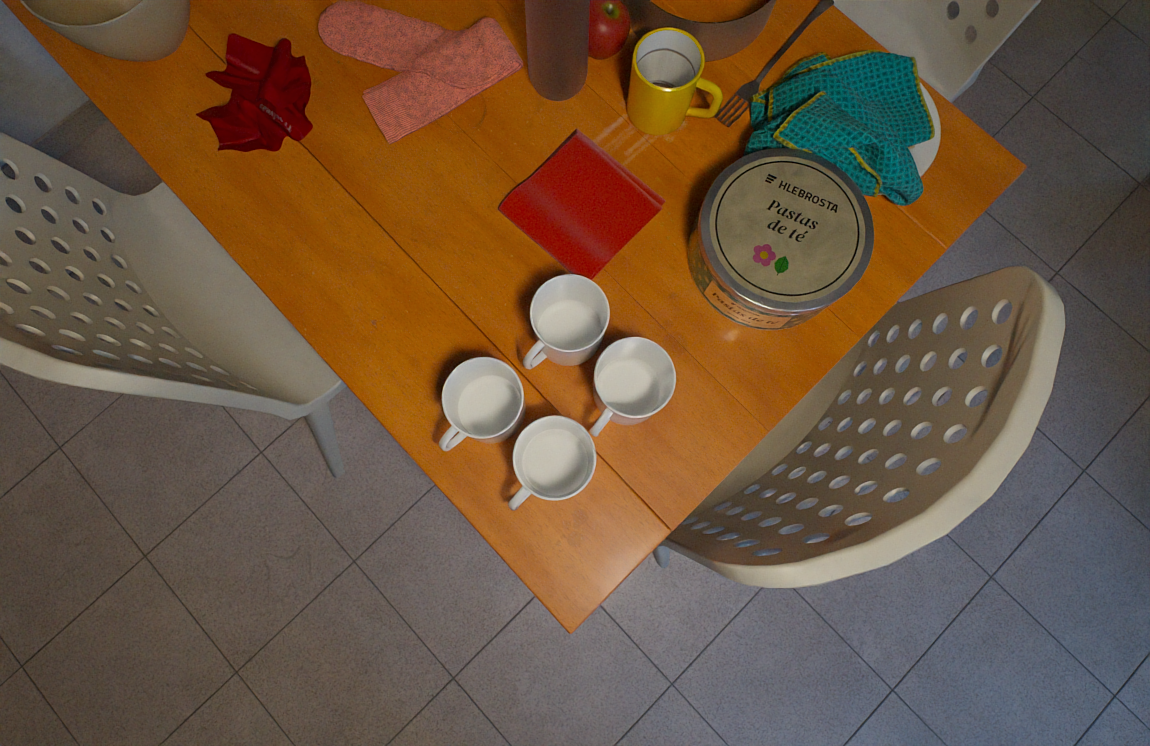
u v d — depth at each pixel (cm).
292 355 106.1
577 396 75.2
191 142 82.1
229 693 138.1
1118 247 156.3
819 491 77.8
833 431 89.3
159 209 110.8
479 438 65.9
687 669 138.3
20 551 144.3
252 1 86.1
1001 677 137.5
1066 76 165.5
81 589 142.6
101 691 138.4
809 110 72.6
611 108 82.5
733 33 79.4
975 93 164.8
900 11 112.6
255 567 143.2
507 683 138.0
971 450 64.3
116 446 148.8
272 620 141.0
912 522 61.2
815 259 69.9
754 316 72.5
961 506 61.3
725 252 70.1
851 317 76.8
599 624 140.2
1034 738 135.1
